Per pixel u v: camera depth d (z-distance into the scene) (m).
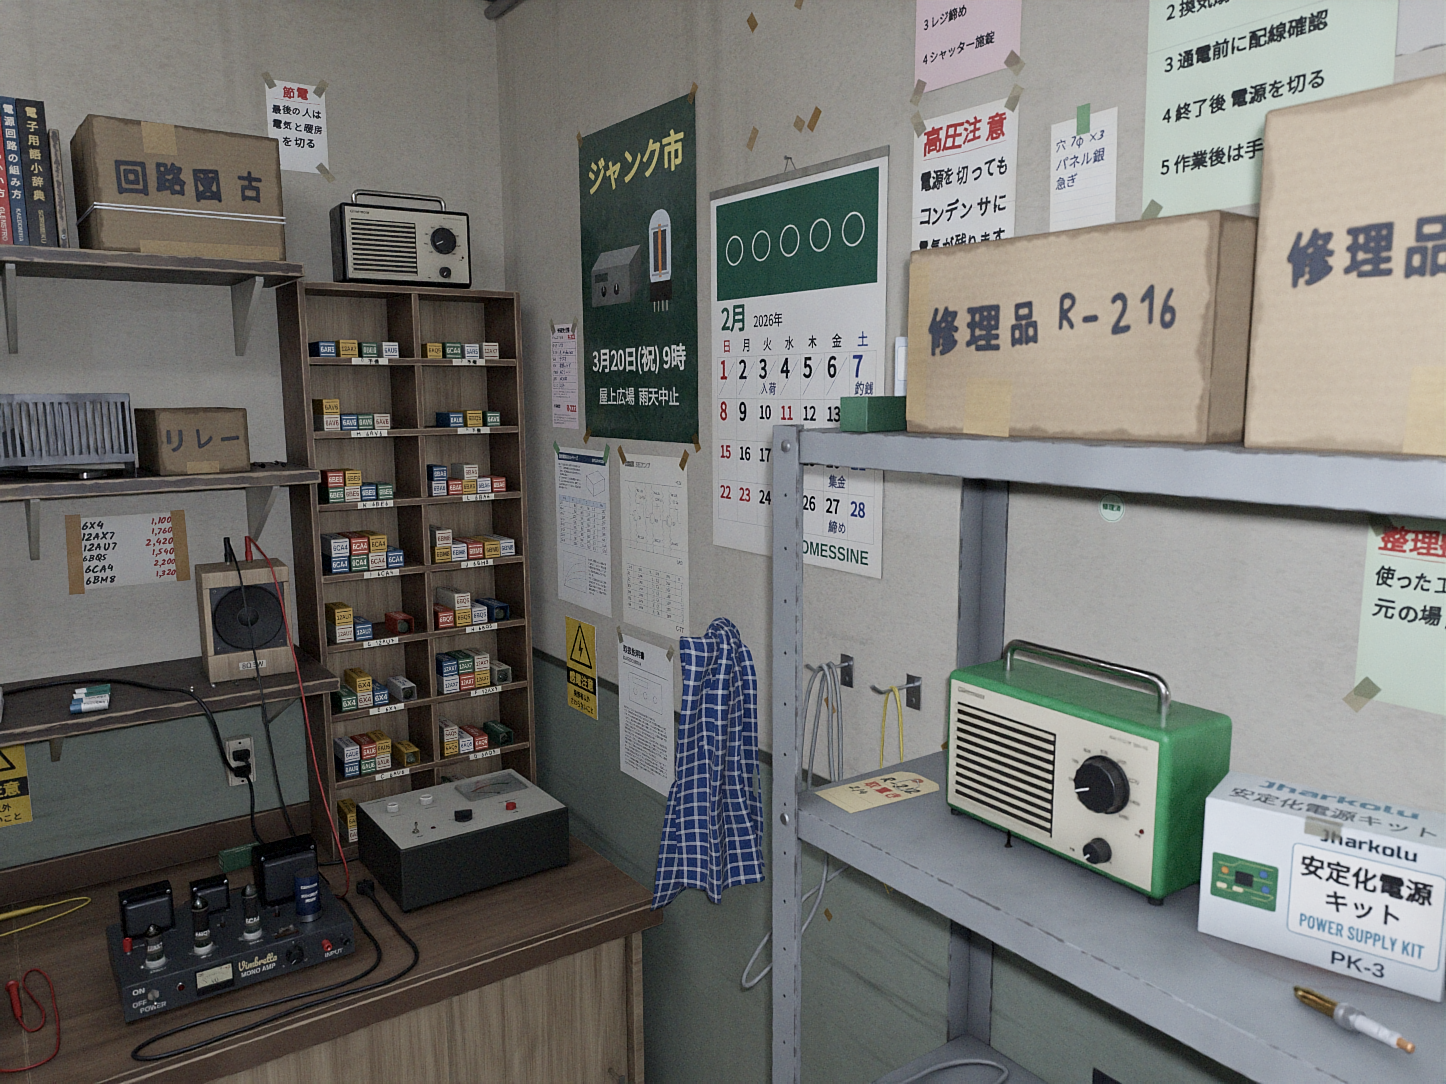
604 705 1.943
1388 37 0.803
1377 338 0.586
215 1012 1.434
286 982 1.505
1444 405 0.562
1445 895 0.675
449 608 2.015
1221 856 0.758
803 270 1.374
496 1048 1.658
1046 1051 1.166
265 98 1.837
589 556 1.935
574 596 1.999
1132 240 0.717
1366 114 0.580
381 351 1.858
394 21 1.948
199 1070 1.339
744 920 1.630
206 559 1.867
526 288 2.052
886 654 1.318
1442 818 0.721
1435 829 0.703
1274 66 0.872
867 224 1.271
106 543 1.771
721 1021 1.711
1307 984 0.707
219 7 1.780
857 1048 1.434
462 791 1.923
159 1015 1.428
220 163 1.608
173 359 1.801
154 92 1.740
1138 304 0.718
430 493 1.952
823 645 1.416
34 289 1.675
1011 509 1.138
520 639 2.085
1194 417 0.695
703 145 1.536
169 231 1.576
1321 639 0.885
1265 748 0.933
